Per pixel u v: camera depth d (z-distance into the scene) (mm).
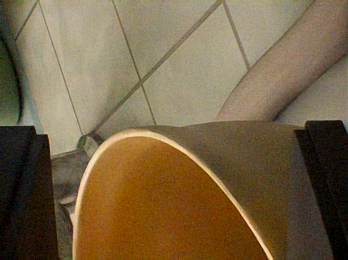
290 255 140
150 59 485
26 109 679
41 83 639
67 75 594
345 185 115
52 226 138
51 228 137
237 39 407
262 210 227
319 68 338
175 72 464
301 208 127
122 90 524
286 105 372
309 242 121
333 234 107
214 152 245
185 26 445
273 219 226
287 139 263
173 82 468
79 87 580
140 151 304
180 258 359
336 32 317
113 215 336
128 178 323
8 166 121
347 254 103
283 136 265
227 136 262
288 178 243
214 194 347
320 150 124
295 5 365
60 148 632
